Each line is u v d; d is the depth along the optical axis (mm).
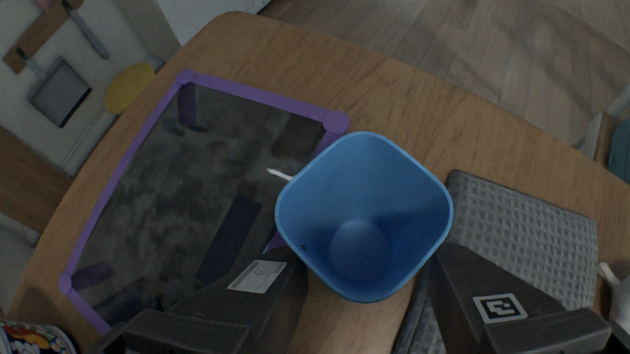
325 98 272
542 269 176
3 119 740
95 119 1192
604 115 593
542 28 1352
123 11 1066
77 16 838
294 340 189
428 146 244
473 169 232
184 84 276
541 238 186
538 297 76
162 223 216
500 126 246
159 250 207
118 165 244
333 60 292
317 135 238
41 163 886
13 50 667
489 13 1409
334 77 282
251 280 106
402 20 1398
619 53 1264
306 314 197
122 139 276
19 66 719
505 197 205
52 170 941
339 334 189
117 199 229
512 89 1174
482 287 89
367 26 1391
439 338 166
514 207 199
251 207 216
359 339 186
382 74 280
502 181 225
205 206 220
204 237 209
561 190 215
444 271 104
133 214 221
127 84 1032
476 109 256
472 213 199
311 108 249
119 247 210
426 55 1283
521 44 1296
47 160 1014
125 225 218
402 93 269
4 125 752
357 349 183
